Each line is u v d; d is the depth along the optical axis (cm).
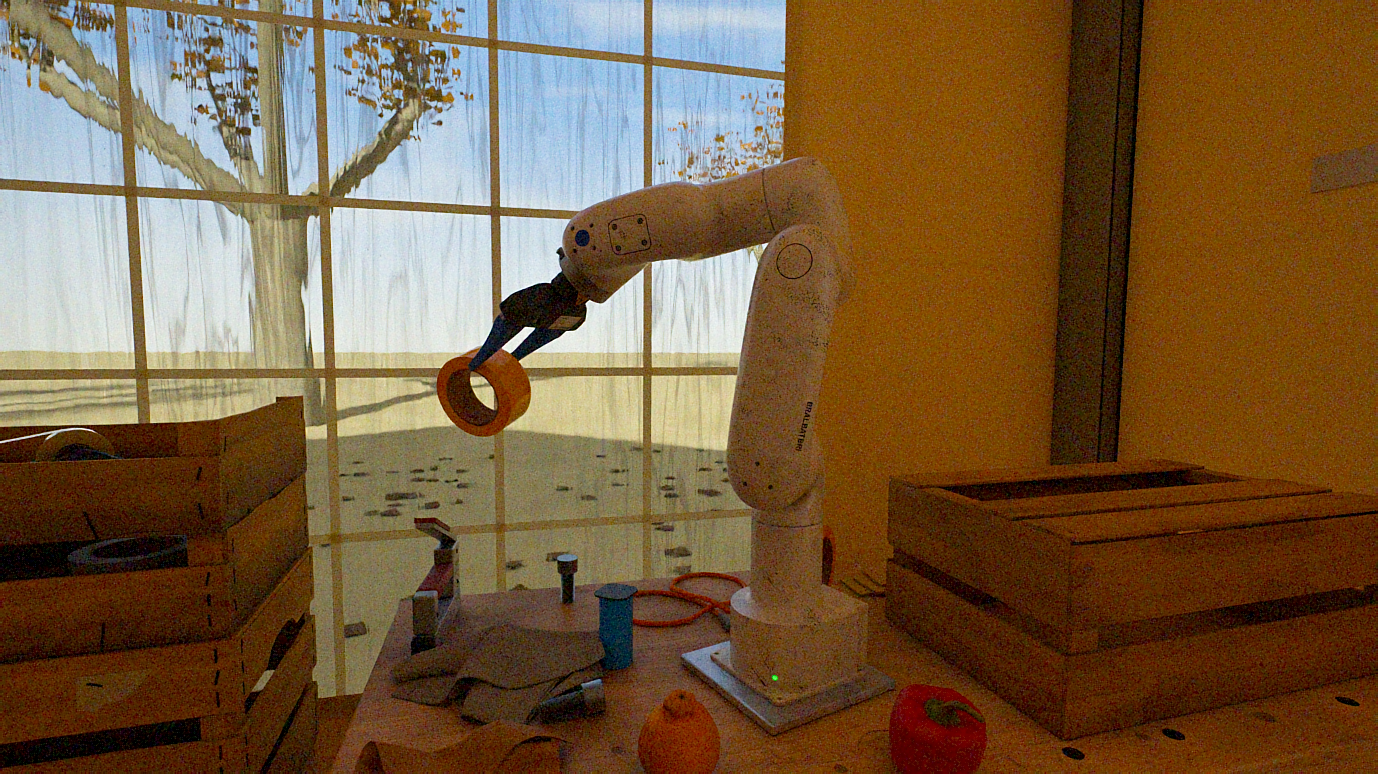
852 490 129.1
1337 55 94.7
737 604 74.7
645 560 118.8
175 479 61.1
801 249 59.0
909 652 81.9
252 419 70.8
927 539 83.0
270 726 73.4
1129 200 125.1
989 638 73.0
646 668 77.5
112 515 59.9
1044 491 98.3
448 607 87.2
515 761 56.9
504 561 112.5
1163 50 119.1
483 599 97.7
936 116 127.3
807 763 60.3
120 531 60.2
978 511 74.3
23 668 58.9
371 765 54.9
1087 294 129.0
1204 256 113.0
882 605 96.5
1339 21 94.4
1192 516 70.2
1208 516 70.3
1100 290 126.2
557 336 89.2
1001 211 132.6
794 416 60.1
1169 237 118.7
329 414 103.7
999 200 132.3
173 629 62.4
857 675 73.0
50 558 83.5
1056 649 65.2
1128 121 123.9
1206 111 112.3
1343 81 94.1
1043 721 66.0
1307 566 72.2
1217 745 63.4
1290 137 100.7
